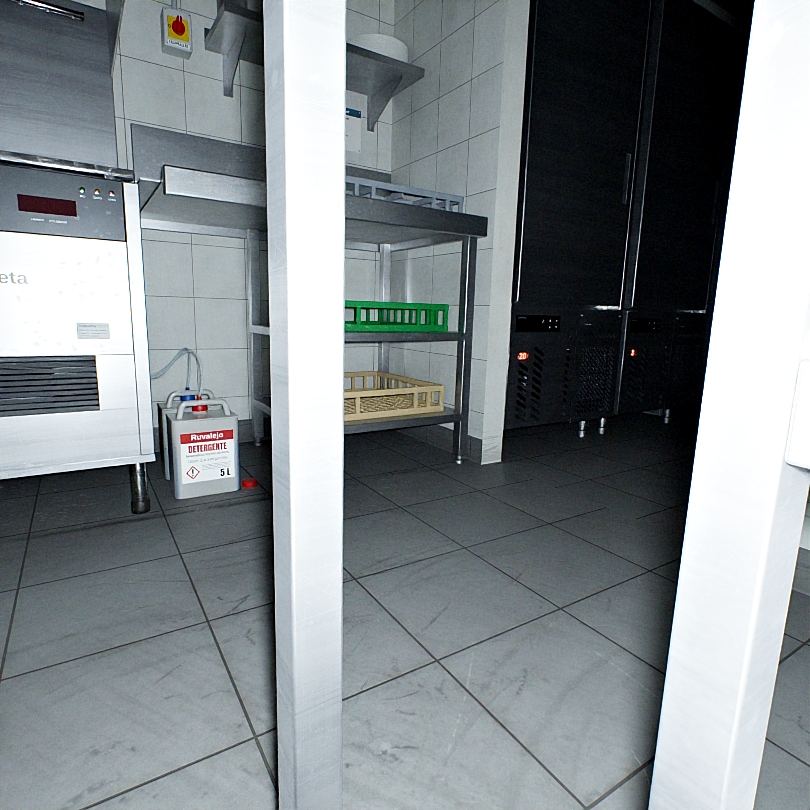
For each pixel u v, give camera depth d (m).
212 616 0.946
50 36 1.549
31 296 1.182
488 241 1.825
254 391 2.077
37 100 1.557
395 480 1.739
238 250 2.038
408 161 2.213
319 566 0.360
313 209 0.316
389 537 1.299
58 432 1.254
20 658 0.821
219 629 0.909
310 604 0.361
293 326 0.321
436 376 2.152
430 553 1.219
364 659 0.842
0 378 1.179
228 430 1.550
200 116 1.889
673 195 2.354
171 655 0.838
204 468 1.530
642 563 1.199
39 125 1.569
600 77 1.982
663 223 2.348
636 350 2.406
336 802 0.403
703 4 3.352
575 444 2.299
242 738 0.681
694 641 0.206
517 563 1.182
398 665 0.830
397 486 1.679
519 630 0.931
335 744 0.394
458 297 1.990
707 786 0.206
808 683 0.815
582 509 1.525
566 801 0.605
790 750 0.686
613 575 1.139
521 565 1.173
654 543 1.308
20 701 0.733
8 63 1.508
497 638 0.906
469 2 1.819
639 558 1.224
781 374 0.174
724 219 3.535
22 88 1.534
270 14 0.306
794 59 0.164
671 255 2.422
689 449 2.269
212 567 1.124
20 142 1.551
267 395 2.199
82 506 1.440
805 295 0.167
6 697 0.739
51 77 1.565
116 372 1.300
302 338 0.326
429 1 2.010
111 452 1.323
